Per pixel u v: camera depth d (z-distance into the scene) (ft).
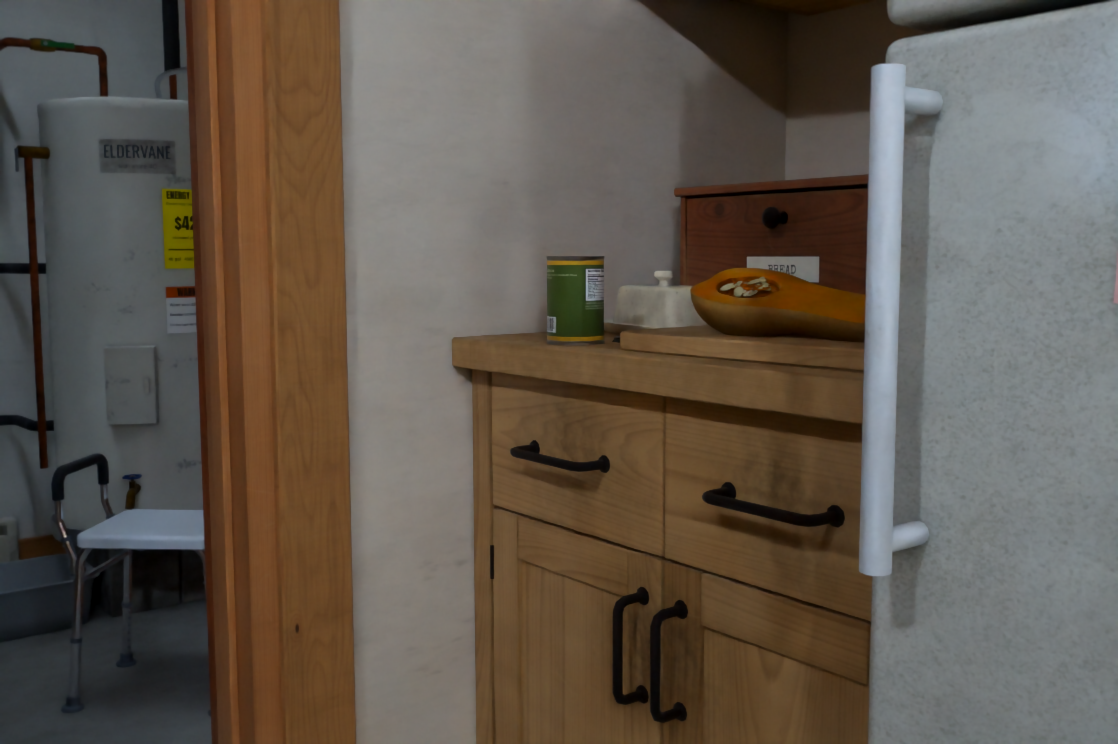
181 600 10.787
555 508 4.330
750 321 3.695
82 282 10.081
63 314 10.224
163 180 10.079
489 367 4.445
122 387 10.041
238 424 4.195
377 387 4.478
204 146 4.185
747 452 3.513
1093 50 2.216
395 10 4.394
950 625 2.560
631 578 3.998
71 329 10.187
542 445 4.370
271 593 4.268
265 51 4.043
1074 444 2.300
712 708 3.746
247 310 4.120
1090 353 2.261
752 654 3.585
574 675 4.342
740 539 3.562
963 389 2.494
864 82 5.436
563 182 4.971
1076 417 2.293
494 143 4.730
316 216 4.198
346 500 4.371
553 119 4.910
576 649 4.321
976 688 2.517
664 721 3.776
